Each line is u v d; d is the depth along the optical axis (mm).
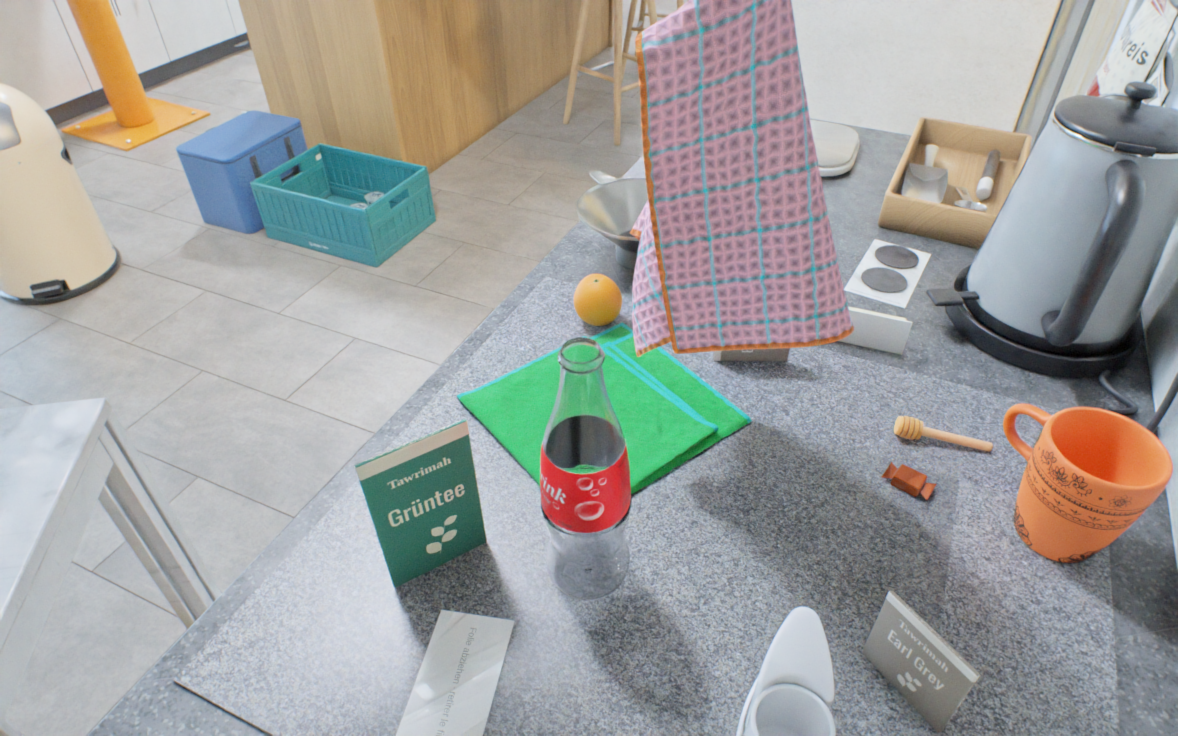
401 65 2701
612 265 860
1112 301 673
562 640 504
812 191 461
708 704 471
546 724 462
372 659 494
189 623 945
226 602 529
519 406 666
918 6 1914
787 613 520
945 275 845
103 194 2917
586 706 470
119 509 797
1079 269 662
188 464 1848
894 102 2078
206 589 944
